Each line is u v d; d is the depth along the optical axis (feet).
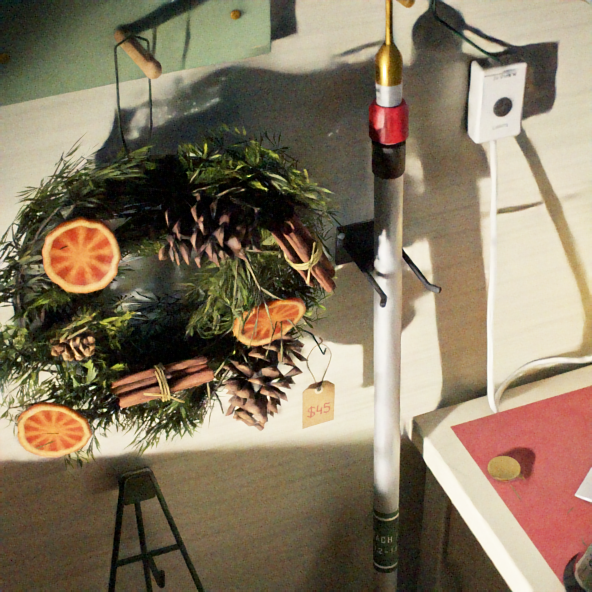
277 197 3.575
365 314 4.325
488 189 4.220
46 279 3.419
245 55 3.561
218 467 4.467
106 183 3.381
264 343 3.844
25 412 3.644
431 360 4.555
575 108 4.166
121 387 3.763
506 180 4.227
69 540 4.404
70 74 3.403
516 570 4.043
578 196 4.381
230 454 4.454
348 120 3.876
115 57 3.323
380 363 4.178
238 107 3.716
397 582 5.174
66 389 3.743
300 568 4.913
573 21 3.972
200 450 4.393
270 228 3.597
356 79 3.807
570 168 4.299
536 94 4.077
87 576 4.530
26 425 3.674
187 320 3.905
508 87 3.920
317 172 3.940
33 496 4.238
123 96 3.564
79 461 3.870
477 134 3.981
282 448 4.528
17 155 3.544
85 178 3.314
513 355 4.692
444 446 4.449
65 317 3.663
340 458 4.660
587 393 4.644
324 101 3.809
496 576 4.366
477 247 4.342
